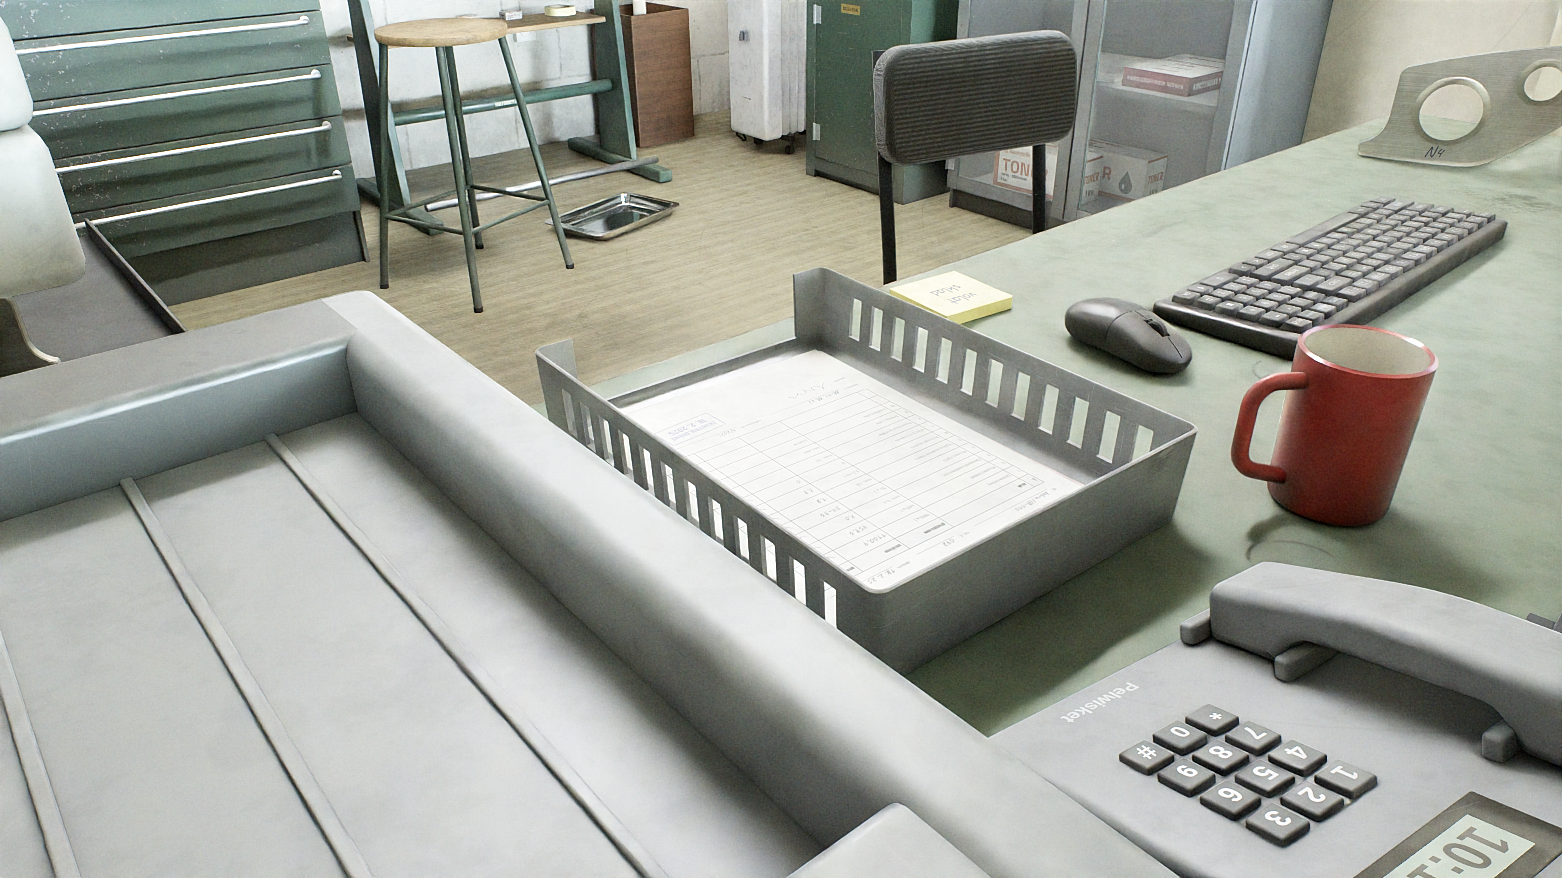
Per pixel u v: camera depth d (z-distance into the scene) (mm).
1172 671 508
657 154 4283
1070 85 1714
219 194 2892
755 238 3398
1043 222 1832
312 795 243
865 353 850
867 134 3709
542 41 4269
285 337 395
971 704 525
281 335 397
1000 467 705
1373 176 1301
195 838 236
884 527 646
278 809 242
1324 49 2964
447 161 4201
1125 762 444
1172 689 493
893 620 512
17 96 909
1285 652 488
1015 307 957
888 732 220
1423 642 432
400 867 229
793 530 644
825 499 673
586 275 3129
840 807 222
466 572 319
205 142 2824
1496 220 1093
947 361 862
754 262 3211
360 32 3369
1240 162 2903
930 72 1590
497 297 2987
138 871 228
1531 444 739
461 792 246
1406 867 363
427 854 231
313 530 339
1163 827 404
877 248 3308
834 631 250
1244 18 2682
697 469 595
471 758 255
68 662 286
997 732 509
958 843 198
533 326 2811
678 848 232
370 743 260
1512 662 409
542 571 311
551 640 292
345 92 3866
